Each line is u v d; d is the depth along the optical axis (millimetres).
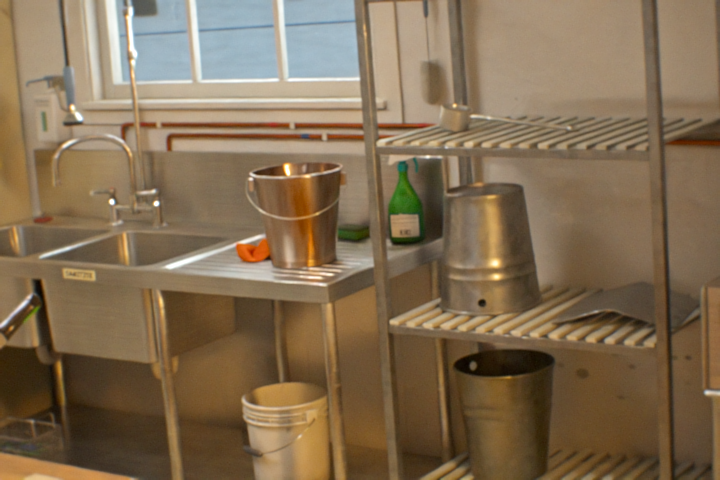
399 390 4956
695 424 4407
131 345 4718
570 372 4600
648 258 4387
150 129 5309
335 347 4284
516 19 4464
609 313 4159
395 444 4340
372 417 5036
